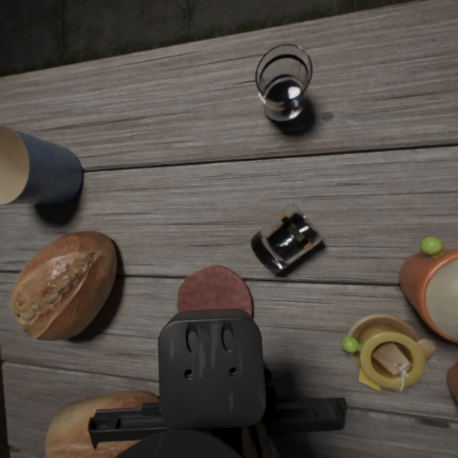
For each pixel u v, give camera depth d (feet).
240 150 0.998
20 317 0.999
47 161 0.977
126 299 1.156
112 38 3.840
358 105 0.897
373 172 0.902
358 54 0.886
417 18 0.842
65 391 1.269
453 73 0.831
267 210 0.992
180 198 1.067
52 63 4.095
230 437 0.482
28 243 1.259
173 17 3.612
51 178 1.001
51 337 0.997
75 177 1.116
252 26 3.383
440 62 0.836
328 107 0.919
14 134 1.010
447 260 0.675
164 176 1.076
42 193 1.002
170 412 0.392
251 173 0.995
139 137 1.089
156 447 0.298
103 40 3.874
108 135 1.120
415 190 0.877
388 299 0.918
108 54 3.867
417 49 0.848
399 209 0.892
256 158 1.011
